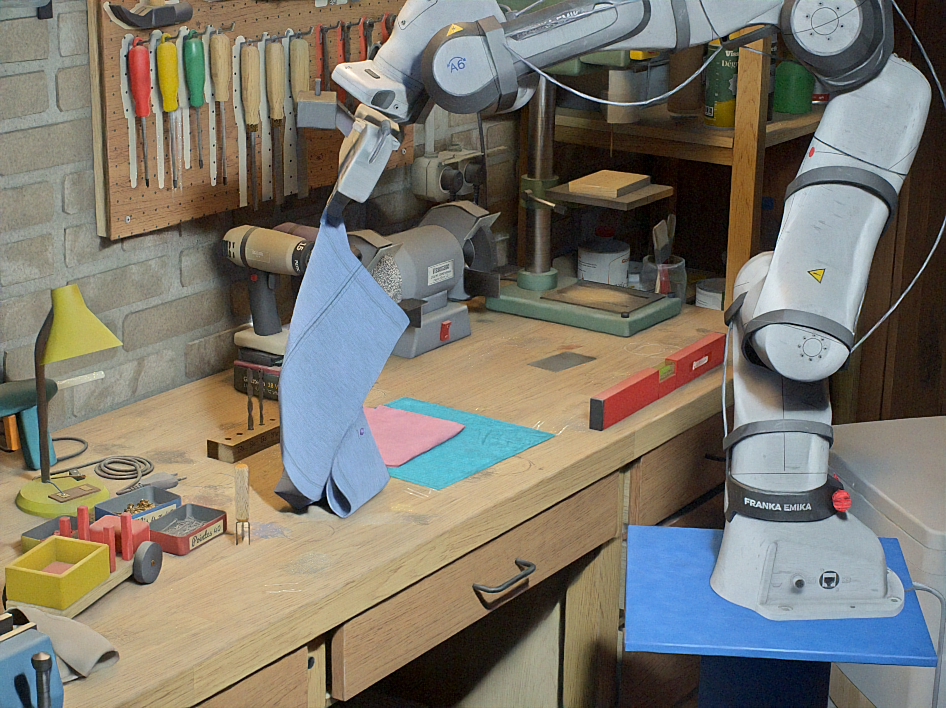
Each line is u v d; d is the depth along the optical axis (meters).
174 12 2.557
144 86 2.530
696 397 2.794
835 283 1.984
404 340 2.955
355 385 2.220
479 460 2.506
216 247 2.828
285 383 2.232
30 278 2.523
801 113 3.459
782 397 2.088
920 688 3.119
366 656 2.197
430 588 2.288
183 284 2.782
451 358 2.955
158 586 2.101
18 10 2.424
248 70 2.711
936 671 2.184
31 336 2.548
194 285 2.807
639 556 2.257
